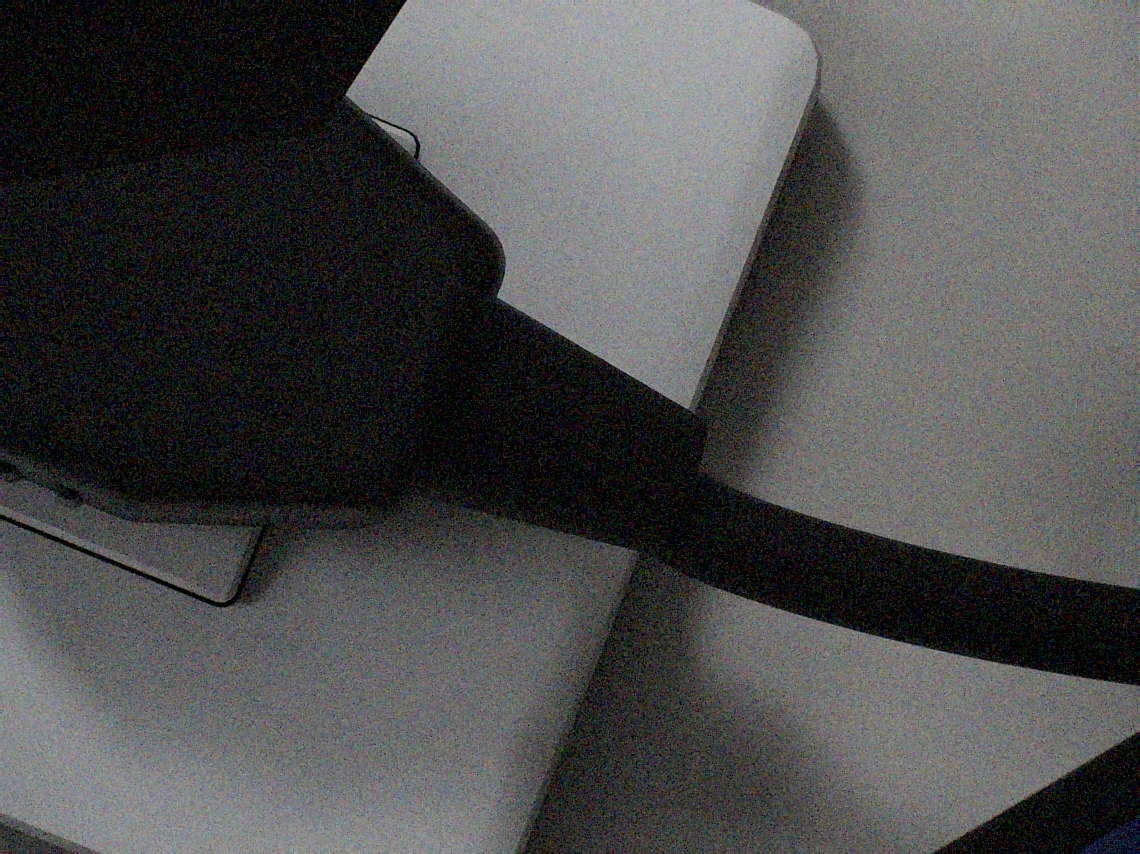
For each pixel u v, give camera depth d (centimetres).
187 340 16.4
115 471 16.3
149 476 16.3
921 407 20.5
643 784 20.0
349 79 9.7
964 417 20.5
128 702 18.6
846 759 20.2
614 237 19.3
